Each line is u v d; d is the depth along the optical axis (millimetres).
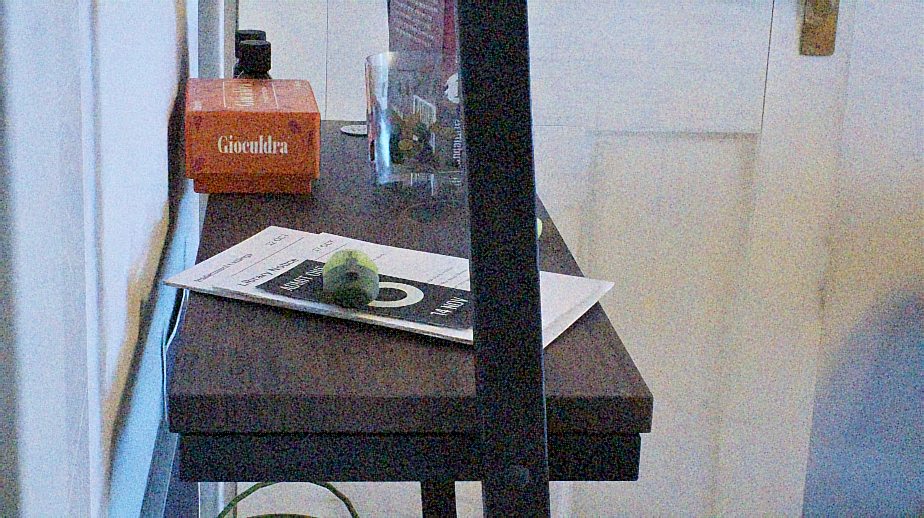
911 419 2352
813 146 2089
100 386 599
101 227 596
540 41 2019
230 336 696
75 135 396
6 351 357
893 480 2376
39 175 359
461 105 597
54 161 366
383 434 643
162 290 888
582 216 2093
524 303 614
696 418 2184
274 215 888
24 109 348
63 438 385
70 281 390
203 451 636
